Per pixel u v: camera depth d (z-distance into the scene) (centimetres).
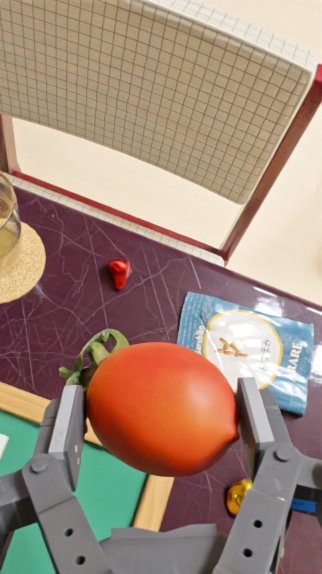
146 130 62.1
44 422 17.4
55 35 54.4
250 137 56.9
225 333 42.6
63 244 45.3
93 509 36.2
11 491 14.7
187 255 46.9
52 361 41.1
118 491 36.9
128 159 119.1
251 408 17.0
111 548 12.5
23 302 42.7
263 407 17.0
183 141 61.3
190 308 44.0
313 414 42.4
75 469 16.8
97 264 45.0
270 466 14.5
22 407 37.3
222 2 145.7
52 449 15.7
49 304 43.0
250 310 43.9
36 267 43.7
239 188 64.2
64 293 43.5
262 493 13.2
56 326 42.3
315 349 44.8
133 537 12.8
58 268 44.4
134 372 17.7
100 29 52.2
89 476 37.0
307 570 37.5
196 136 59.8
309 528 38.8
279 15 146.9
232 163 61.2
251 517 12.5
